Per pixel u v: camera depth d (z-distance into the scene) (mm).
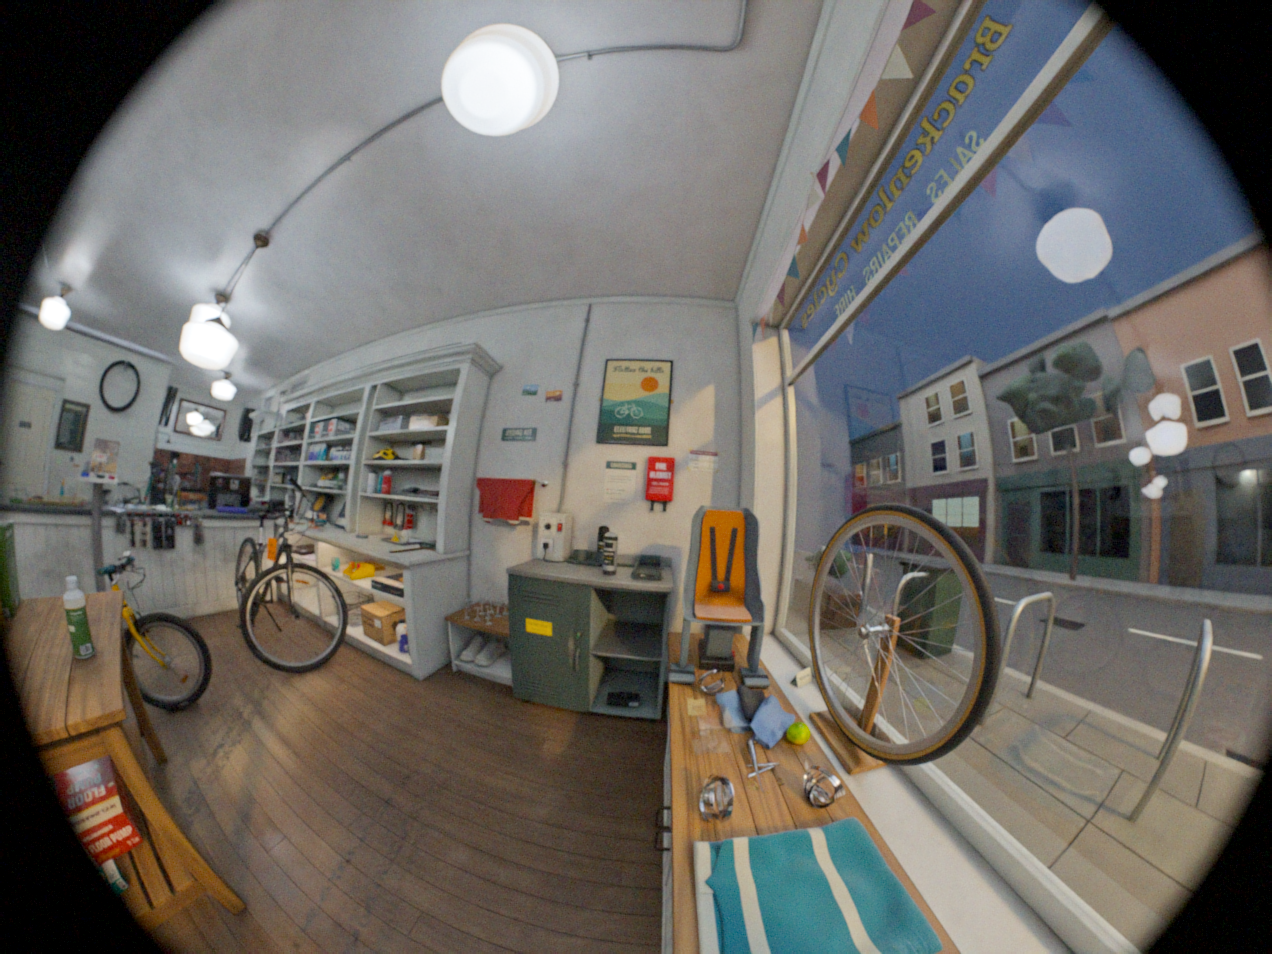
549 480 1806
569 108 499
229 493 913
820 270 916
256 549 912
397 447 1871
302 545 1532
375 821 342
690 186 918
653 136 657
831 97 269
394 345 1962
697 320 1832
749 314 1521
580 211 1079
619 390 1807
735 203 986
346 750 536
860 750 463
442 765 704
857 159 403
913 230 380
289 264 684
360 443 1657
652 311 1850
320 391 1658
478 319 1918
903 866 149
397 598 1244
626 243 1331
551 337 1870
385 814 385
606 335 1851
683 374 1811
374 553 1218
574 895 345
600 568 1525
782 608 1320
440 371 1613
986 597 266
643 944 215
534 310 1895
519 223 1107
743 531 1249
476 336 1907
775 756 520
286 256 613
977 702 223
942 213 280
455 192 798
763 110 473
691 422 1790
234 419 2075
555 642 1251
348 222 680
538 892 331
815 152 472
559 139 643
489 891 290
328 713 650
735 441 1773
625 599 1722
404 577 1232
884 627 539
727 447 1772
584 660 1241
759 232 1131
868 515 621
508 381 1863
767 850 254
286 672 678
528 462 1819
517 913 249
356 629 1322
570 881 389
